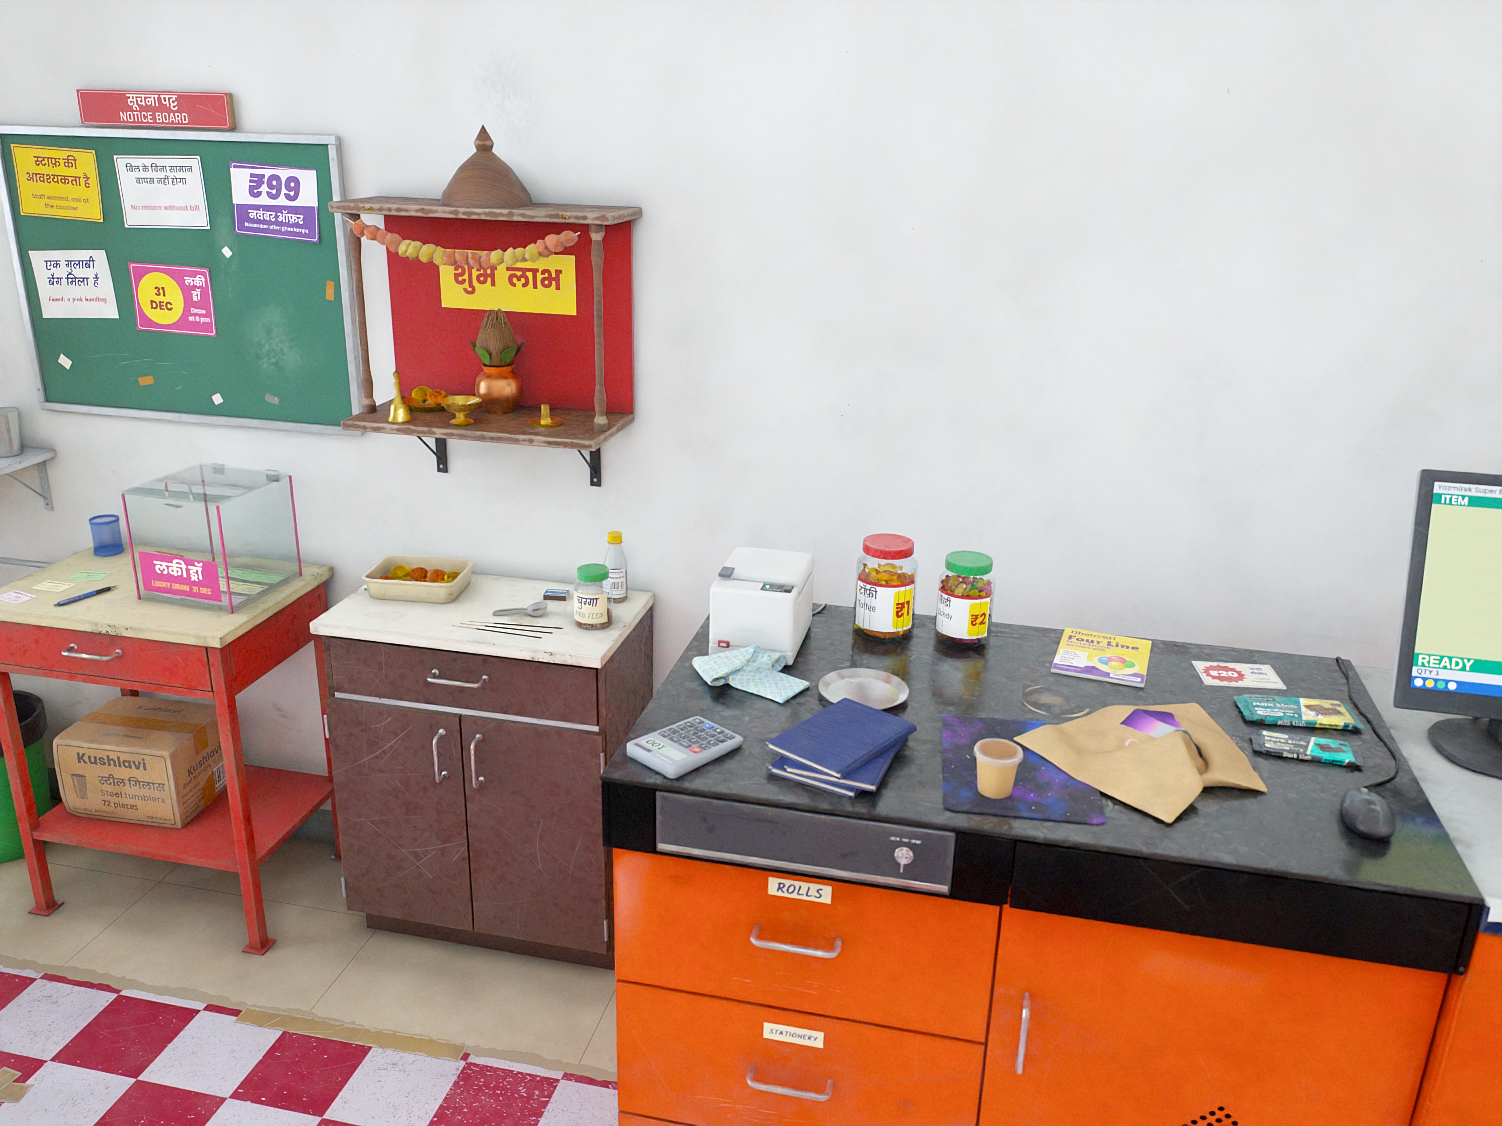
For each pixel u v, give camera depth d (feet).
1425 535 5.799
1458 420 7.324
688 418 8.396
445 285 8.417
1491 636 5.756
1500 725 5.987
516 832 8.451
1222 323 7.437
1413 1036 5.236
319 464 9.160
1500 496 5.725
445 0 7.827
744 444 8.368
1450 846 5.174
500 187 7.660
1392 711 6.423
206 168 8.531
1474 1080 5.114
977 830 5.224
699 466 8.494
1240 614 8.000
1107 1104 5.696
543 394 8.525
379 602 8.555
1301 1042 5.364
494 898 8.686
